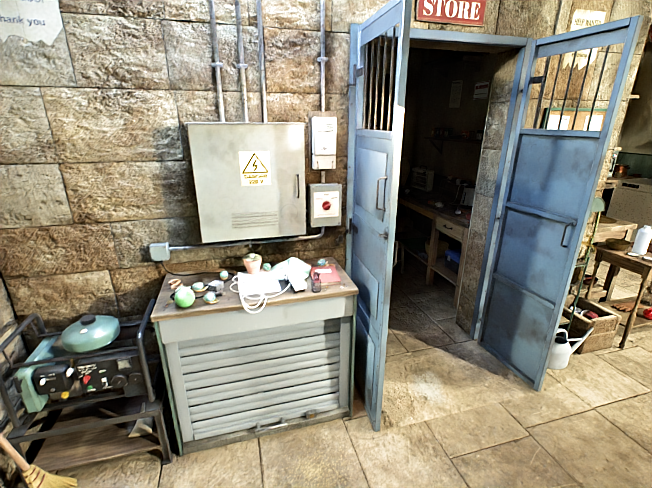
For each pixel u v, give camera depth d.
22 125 1.579
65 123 1.619
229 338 1.811
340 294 1.785
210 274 1.970
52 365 1.602
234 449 1.902
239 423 1.957
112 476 1.756
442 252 3.866
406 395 2.275
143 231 1.875
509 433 2.008
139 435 1.855
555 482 1.737
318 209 2.008
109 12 1.533
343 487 1.709
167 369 1.681
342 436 1.984
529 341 2.347
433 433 2.009
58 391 1.597
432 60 3.826
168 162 1.799
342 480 1.742
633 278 3.988
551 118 2.331
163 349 1.637
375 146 1.660
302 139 1.777
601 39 1.735
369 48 4.236
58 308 1.886
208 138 1.654
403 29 1.298
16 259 1.753
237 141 1.694
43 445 1.806
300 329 1.918
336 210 2.041
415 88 4.560
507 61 2.266
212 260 2.038
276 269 2.012
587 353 2.700
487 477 1.760
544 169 2.106
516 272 2.388
